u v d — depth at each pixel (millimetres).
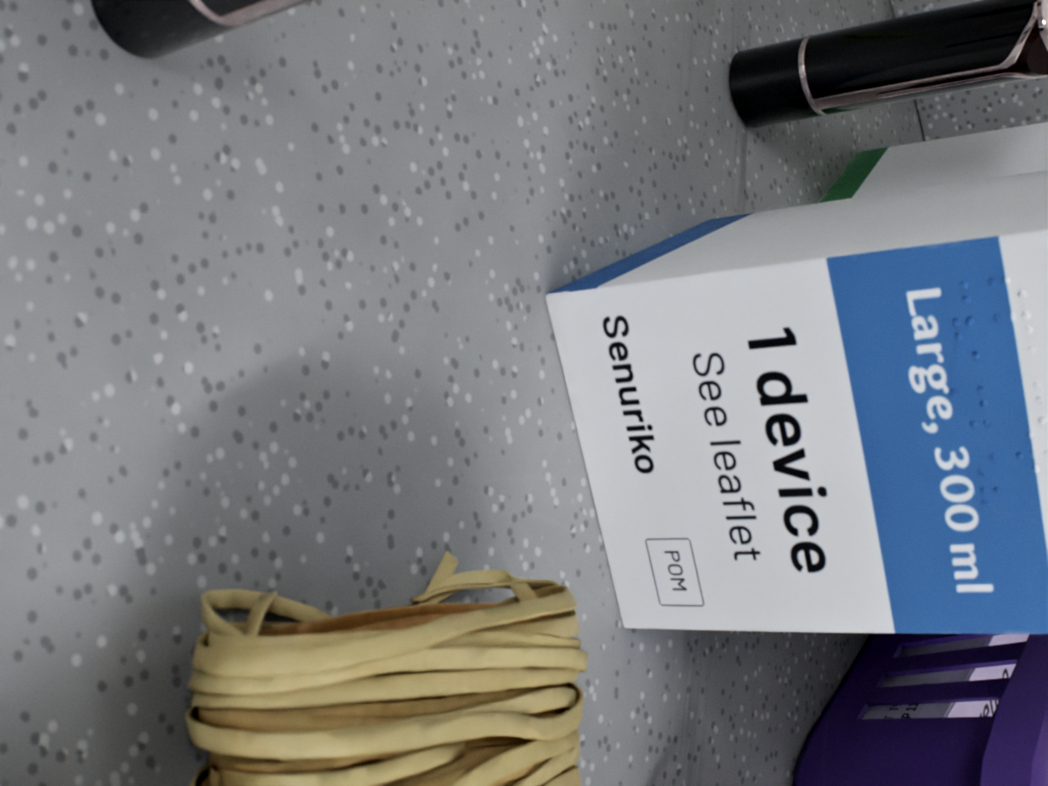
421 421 248
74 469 189
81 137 193
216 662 182
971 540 242
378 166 243
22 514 182
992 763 290
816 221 286
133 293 199
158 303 203
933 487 243
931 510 245
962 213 251
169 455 203
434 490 249
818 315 246
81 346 191
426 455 248
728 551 272
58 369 188
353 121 239
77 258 192
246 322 217
